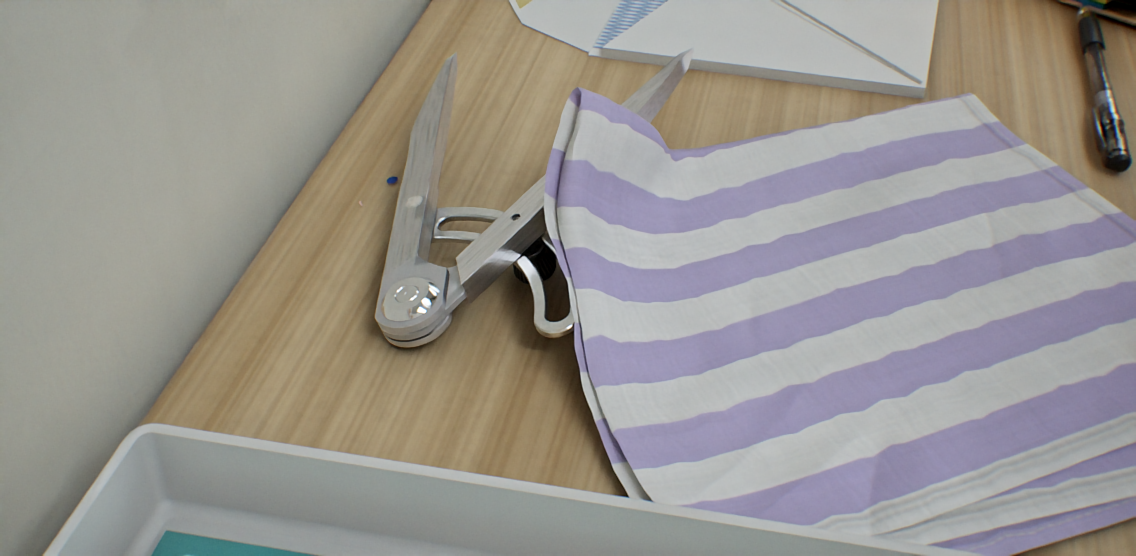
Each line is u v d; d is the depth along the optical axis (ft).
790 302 1.281
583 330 1.189
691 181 1.440
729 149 1.474
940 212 1.402
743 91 1.651
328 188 1.486
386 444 1.151
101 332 1.177
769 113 1.606
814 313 1.266
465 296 1.252
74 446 1.155
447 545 1.031
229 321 1.294
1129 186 1.463
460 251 1.383
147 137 1.216
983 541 1.041
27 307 1.059
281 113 1.511
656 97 1.395
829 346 1.226
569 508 0.973
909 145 1.503
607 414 1.136
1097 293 1.285
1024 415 1.147
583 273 1.222
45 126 1.054
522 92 1.659
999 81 1.662
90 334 1.159
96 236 1.149
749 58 1.689
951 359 1.209
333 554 1.038
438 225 1.374
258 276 1.353
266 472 1.029
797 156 1.477
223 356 1.251
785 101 1.629
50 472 1.122
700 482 1.083
